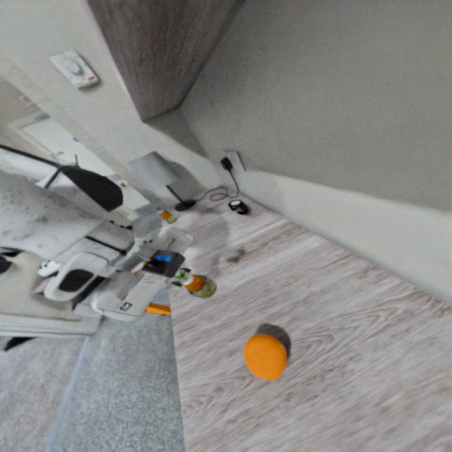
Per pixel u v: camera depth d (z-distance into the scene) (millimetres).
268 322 271
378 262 295
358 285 270
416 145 145
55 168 242
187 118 664
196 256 478
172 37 189
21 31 436
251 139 368
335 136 201
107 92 562
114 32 147
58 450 779
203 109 473
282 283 318
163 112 616
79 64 490
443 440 146
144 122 651
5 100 1780
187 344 287
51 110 545
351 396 182
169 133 704
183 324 320
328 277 297
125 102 594
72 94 538
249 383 219
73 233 170
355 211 258
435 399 163
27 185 157
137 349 1051
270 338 222
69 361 1149
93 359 1099
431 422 154
